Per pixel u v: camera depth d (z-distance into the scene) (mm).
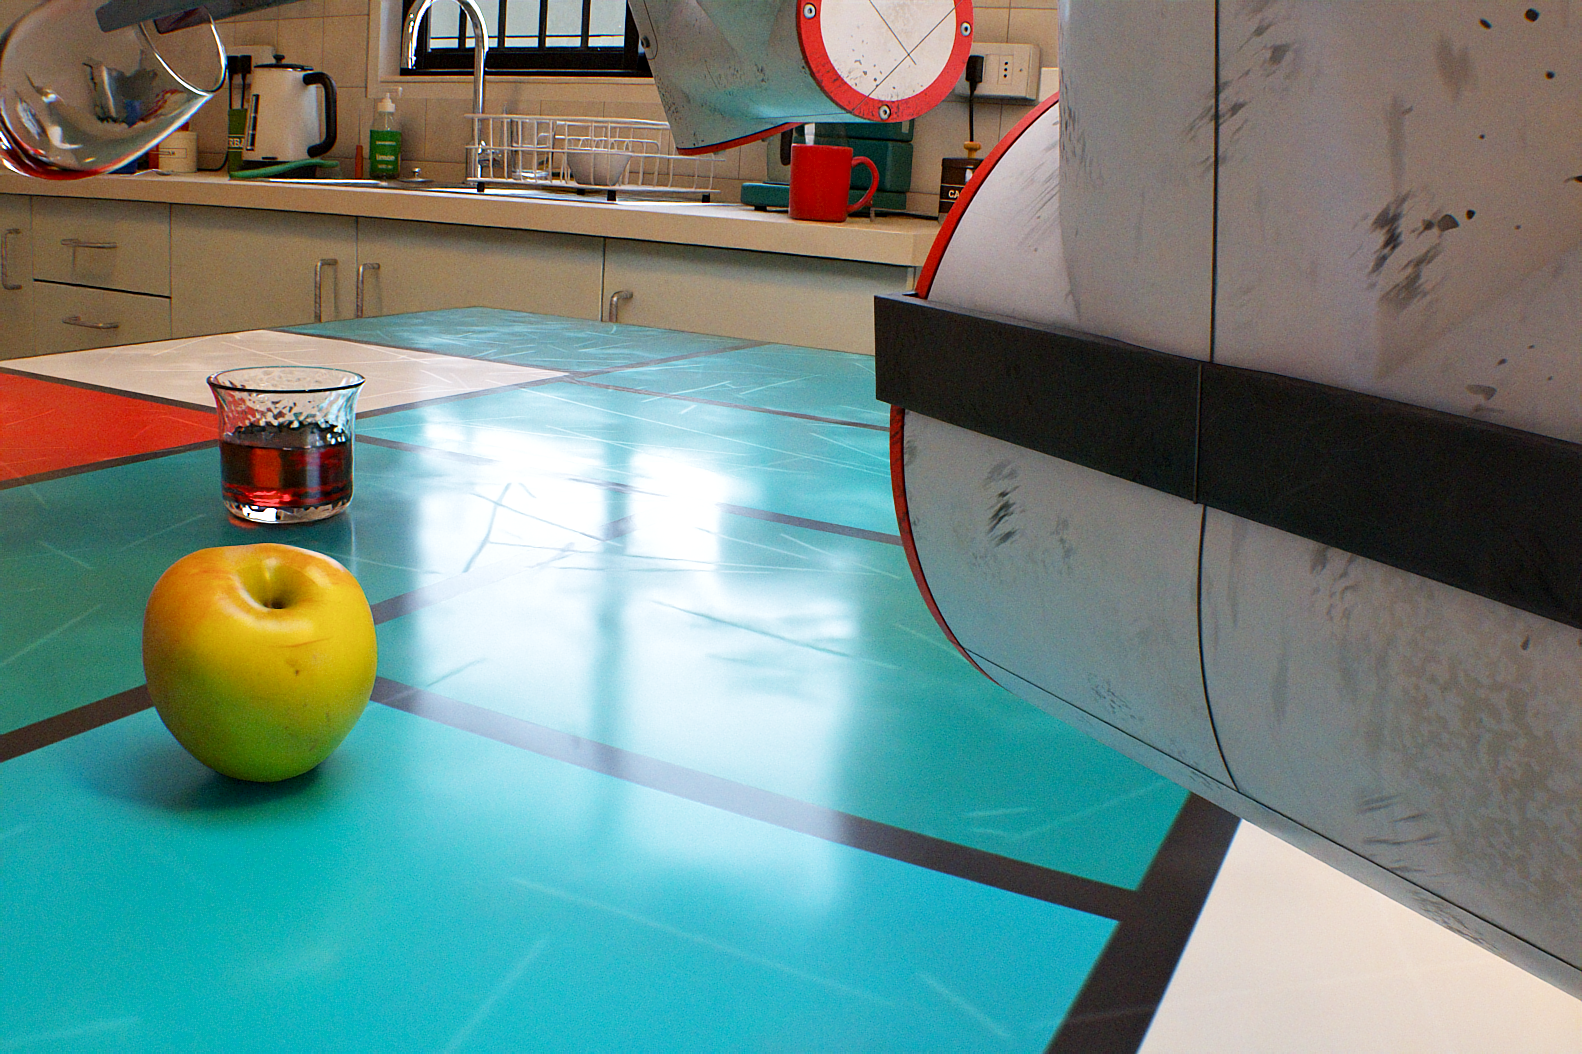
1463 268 130
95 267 2434
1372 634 138
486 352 1304
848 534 735
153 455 807
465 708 472
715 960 331
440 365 1210
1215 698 164
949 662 551
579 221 1834
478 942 330
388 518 704
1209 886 381
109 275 2415
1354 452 135
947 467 199
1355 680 141
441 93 2713
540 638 546
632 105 2484
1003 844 400
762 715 485
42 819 366
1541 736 122
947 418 194
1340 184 135
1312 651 146
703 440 955
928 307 193
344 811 391
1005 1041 305
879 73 530
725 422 1027
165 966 305
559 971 321
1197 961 341
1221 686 162
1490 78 124
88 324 2406
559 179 2450
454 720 461
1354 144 133
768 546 701
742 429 1004
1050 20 2082
